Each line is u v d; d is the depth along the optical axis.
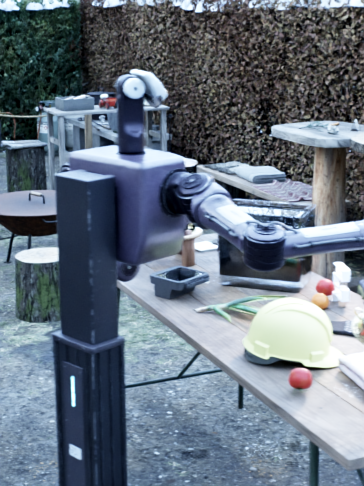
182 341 5.046
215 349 2.847
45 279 5.295
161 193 2.411
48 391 4.429
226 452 3.840
